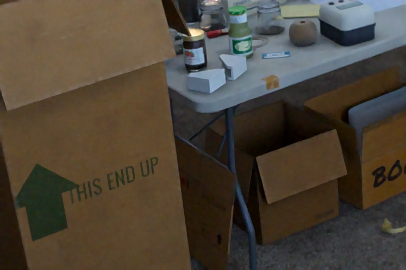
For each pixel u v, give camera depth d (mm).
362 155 3565
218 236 3329
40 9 2570
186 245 3116
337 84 4758
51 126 2720
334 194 3604
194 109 2927
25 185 2738
